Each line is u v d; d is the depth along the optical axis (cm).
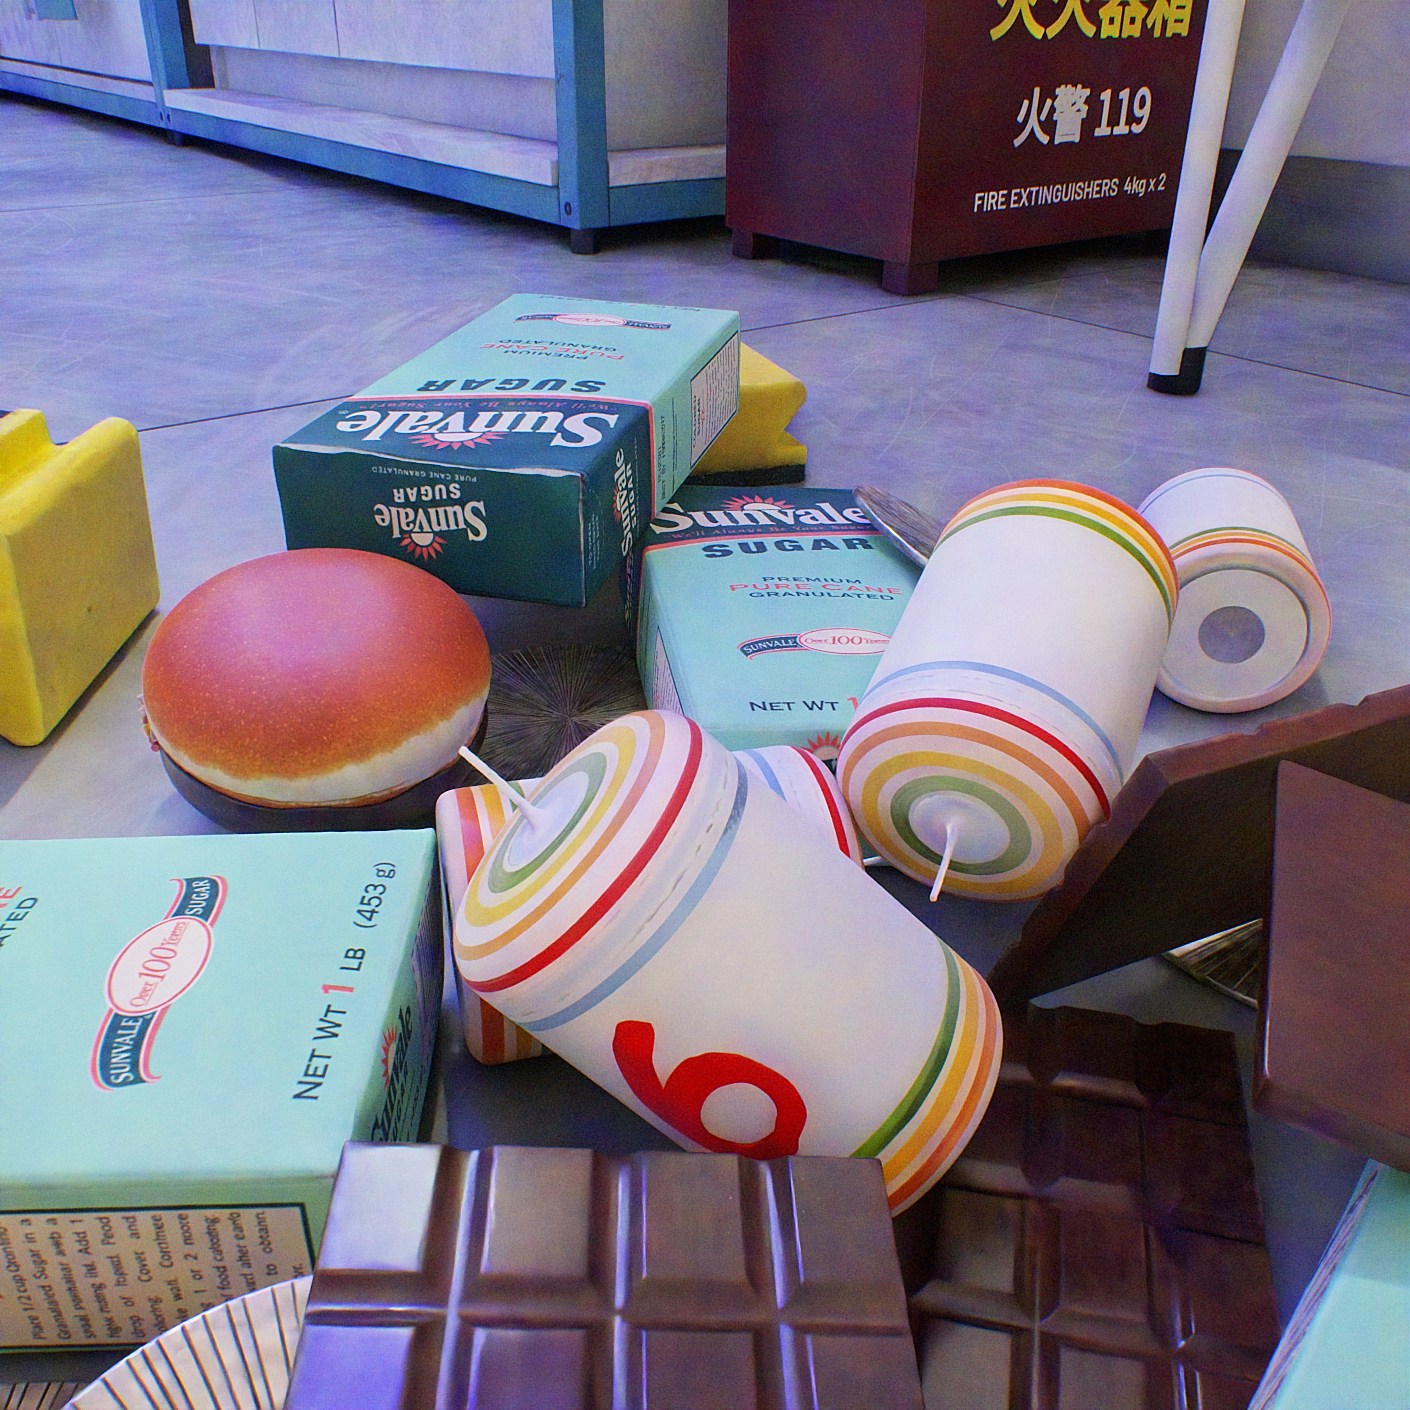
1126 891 25.2
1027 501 28.3
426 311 89.9
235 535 53.1
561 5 101.0
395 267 103.8
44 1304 20.3
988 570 26.9
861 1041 20.3
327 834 26.9
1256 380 75.4
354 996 22.4
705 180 113.0
